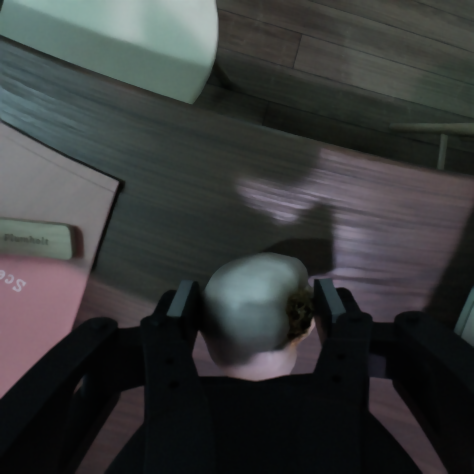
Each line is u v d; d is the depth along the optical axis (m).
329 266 0.177
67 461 0.077
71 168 0.175
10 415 0.069
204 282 0.169
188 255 0.172
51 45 0.471
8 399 0.072
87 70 0.196
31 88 0.188
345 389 0.068
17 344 0.144
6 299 0.149
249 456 0.060
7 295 0.150
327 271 0.176
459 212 0.191
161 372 0.073
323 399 0.063
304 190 0.188
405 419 0.153
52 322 0.149
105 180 0.175
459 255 0.183
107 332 0.094
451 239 0.185
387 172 0.195
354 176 0.193
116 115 0.190
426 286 0.176
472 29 1.256
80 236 0.166
